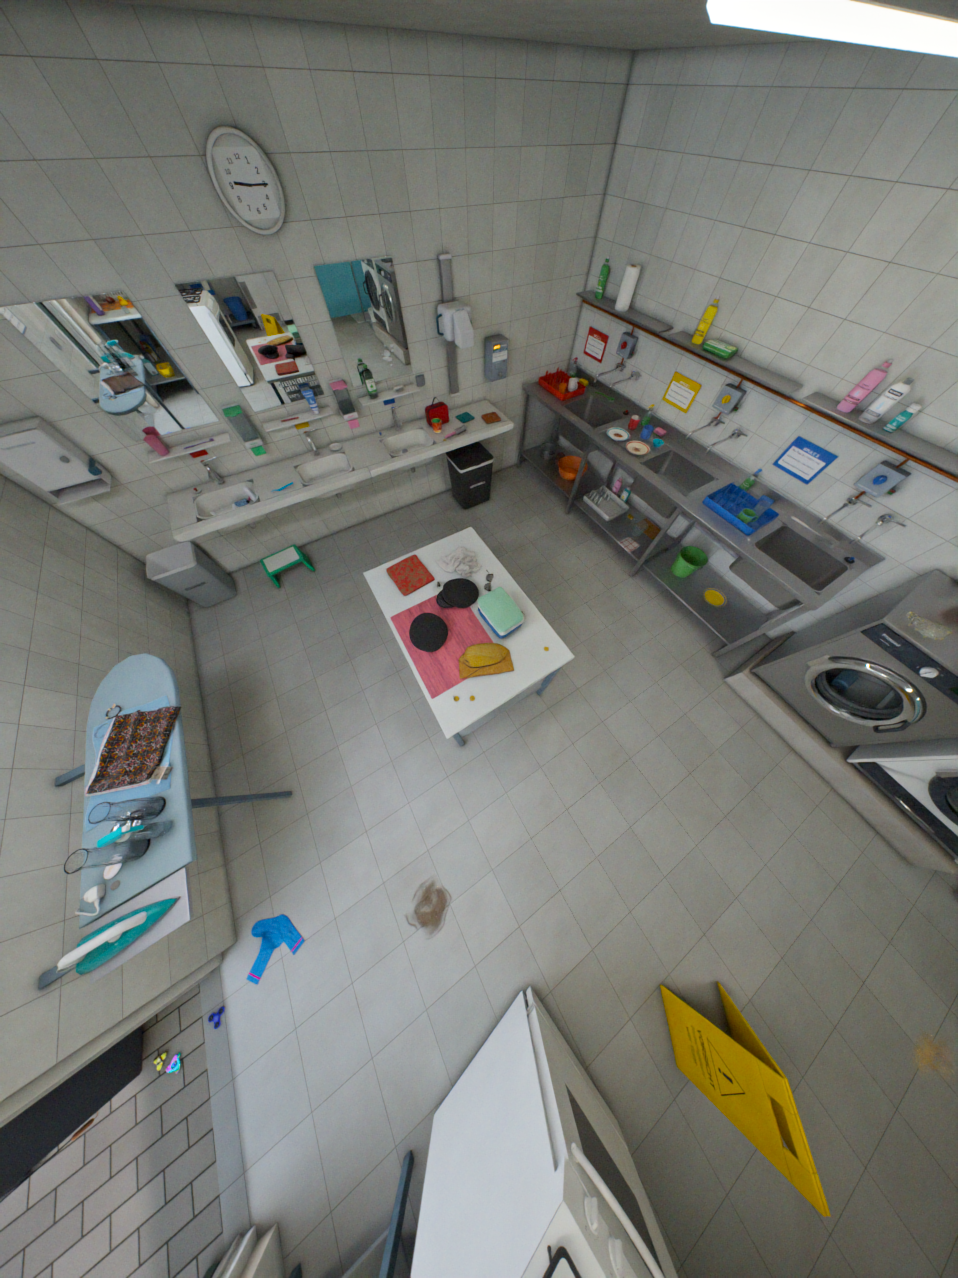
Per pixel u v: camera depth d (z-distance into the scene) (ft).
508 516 10.945
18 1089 2.915
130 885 3.585
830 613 7.192
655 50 5.594
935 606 5.071
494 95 5.349
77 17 3.451
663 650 8.414
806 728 6.810
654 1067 4.806
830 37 2.121
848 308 5.082
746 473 7.315
